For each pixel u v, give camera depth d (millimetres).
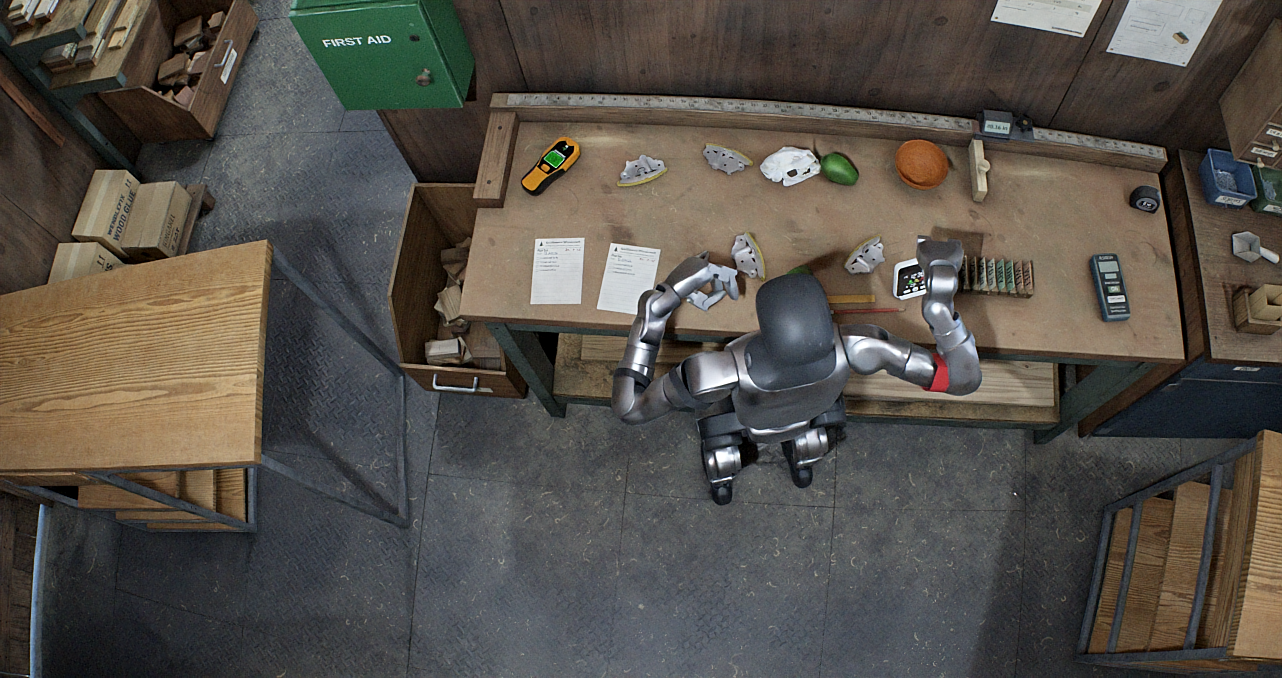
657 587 2448
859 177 1867
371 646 2423
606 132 1943
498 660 2396
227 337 1720
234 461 1625
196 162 3080
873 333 1496
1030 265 1726
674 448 2585
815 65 1789
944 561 2413
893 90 1836
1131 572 2108
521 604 2451
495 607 2452
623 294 1807
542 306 1809
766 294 1336
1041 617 2325
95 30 2307
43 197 2515
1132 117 1762
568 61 1856
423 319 2516
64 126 2582
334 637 2436
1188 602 1855
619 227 1860
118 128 2949
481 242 1869
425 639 2426
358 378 2721
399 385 2676
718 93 1928
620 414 1617
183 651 2425
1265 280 1700
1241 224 1754
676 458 2575
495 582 2478
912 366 1484
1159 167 1807
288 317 2813
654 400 1556
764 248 1823
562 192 1898
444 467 2606
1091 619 2282
